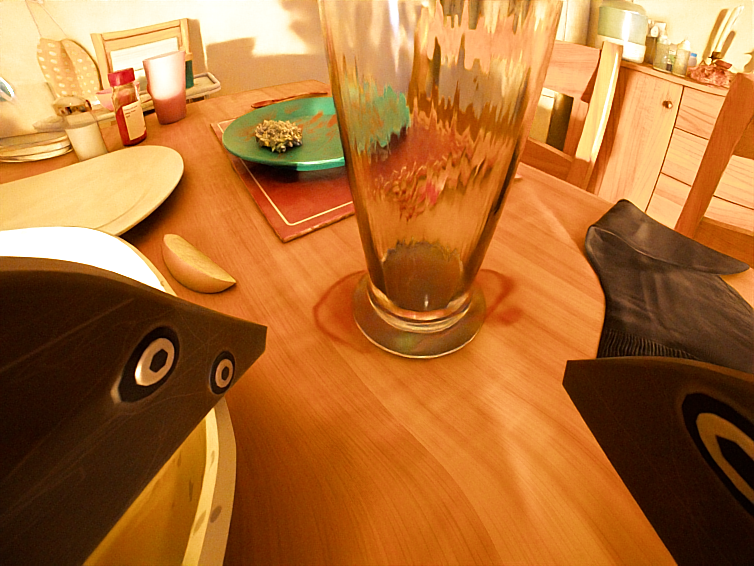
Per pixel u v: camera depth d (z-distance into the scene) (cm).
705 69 89.7
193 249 18.0
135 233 18.8
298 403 10.5
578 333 13.7
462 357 13.1
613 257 18.3
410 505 7.4
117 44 79.6
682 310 13.4
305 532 6.9
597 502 7.5
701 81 90.5
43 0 79.1
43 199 20.1
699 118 87.3
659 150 103.9
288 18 143.7
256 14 132.8
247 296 15.7
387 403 10.9
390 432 9.6
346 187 25.9
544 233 21.5
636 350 11.8
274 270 17.8
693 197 27.8
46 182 21.6
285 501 7.3
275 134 30.1
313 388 11.3
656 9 115.3
